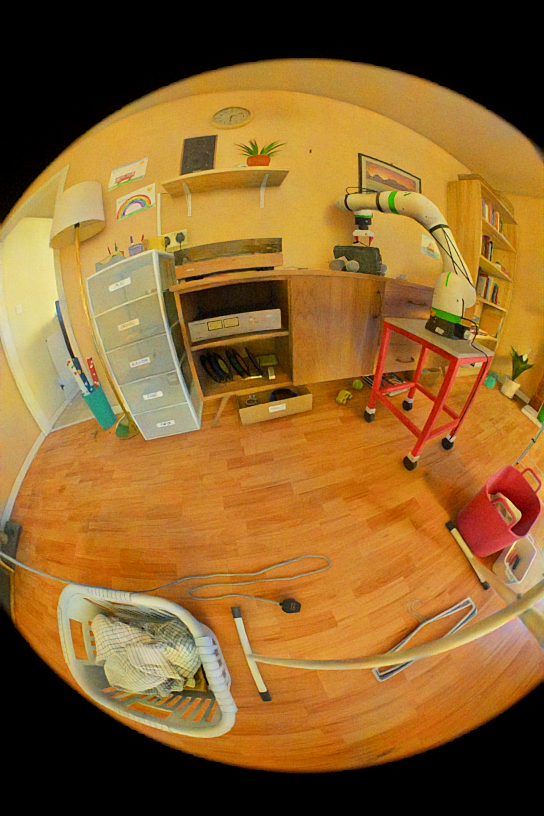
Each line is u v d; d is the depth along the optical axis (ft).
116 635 0.450
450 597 1.295
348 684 0.711
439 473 2.692
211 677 0.436
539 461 2.530
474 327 4.297
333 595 1.554
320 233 3.006
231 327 2.617
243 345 3.956
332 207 2.660
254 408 3.421
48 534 1.165
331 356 3.180
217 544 1.949
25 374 1.987
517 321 3.979
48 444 2.689
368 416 3.541
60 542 1.212
